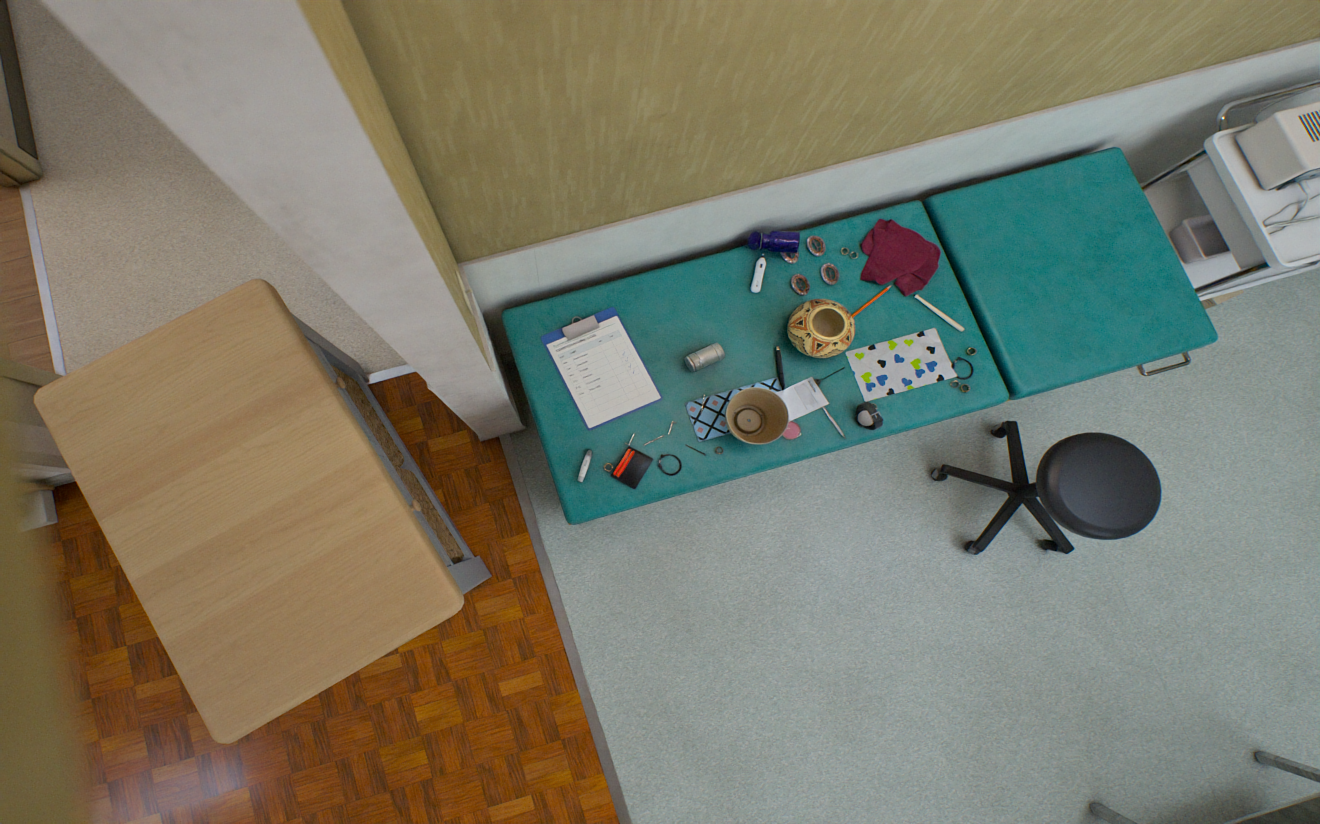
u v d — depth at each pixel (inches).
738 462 76.01
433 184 52.11
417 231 34.21
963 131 69.79
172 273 110.10
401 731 97.42
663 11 40.59
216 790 96.08
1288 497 103.04
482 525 102.65
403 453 98.27
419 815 95.41
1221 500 102.99
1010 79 61.60
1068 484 83.17
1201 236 90.98
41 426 95.16
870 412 74.06
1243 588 100.64
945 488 103.44
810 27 46.04
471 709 97.92
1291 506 102.79
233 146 24.24
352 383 95.81
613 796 95.69
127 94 115.99
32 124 115.02
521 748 96.96
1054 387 77.99
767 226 80.48
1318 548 101.66
